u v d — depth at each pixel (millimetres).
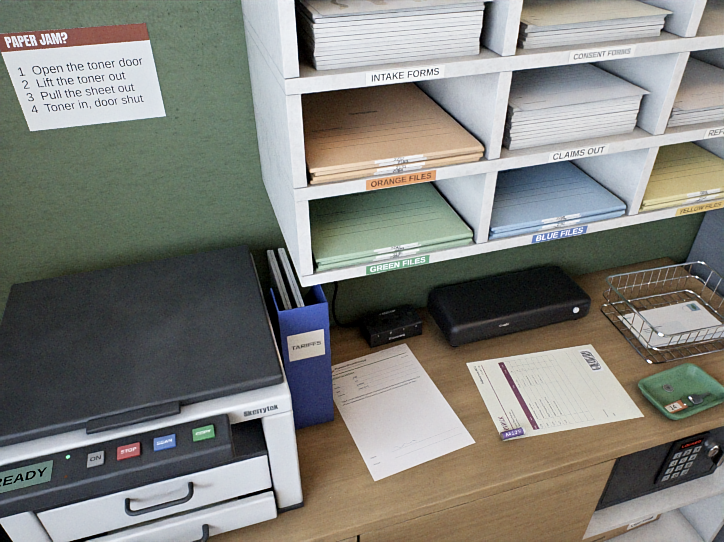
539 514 1149
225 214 1119
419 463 1063
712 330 1341
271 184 969
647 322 1239
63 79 900
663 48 782
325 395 1094
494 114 766
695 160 1064
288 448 891
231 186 1089
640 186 922
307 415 1112
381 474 1045
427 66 696
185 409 804
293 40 635
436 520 1039
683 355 1281
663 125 863
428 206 934
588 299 1335
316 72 675
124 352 863
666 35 797
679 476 1387
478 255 1381
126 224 1070
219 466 867
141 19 886
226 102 996
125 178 1020
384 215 912
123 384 812
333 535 962
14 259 1045
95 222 1050
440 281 1393
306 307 956
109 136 971
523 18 752
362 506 996
